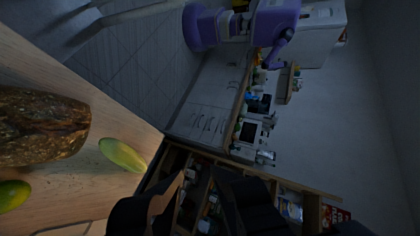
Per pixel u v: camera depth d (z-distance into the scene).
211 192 1.402
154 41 1.285
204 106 1.581
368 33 2.064
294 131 1.651
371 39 1.969
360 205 1.176
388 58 1.602
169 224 0.091
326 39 1.652
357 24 2.274
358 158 1.347
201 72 1.930
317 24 1.562
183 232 1.130
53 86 0.270
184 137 1.432
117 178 0.439
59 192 0.310
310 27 1.605
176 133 1.488
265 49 2.040
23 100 0.201
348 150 1.404
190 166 1.477
